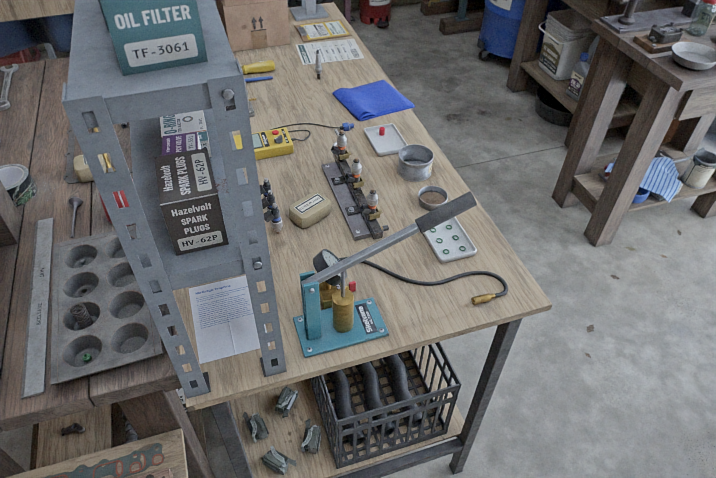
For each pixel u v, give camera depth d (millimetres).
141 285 694
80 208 1255
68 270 1080
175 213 676
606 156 2528
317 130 1454
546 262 2324
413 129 1464
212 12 651
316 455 1505
